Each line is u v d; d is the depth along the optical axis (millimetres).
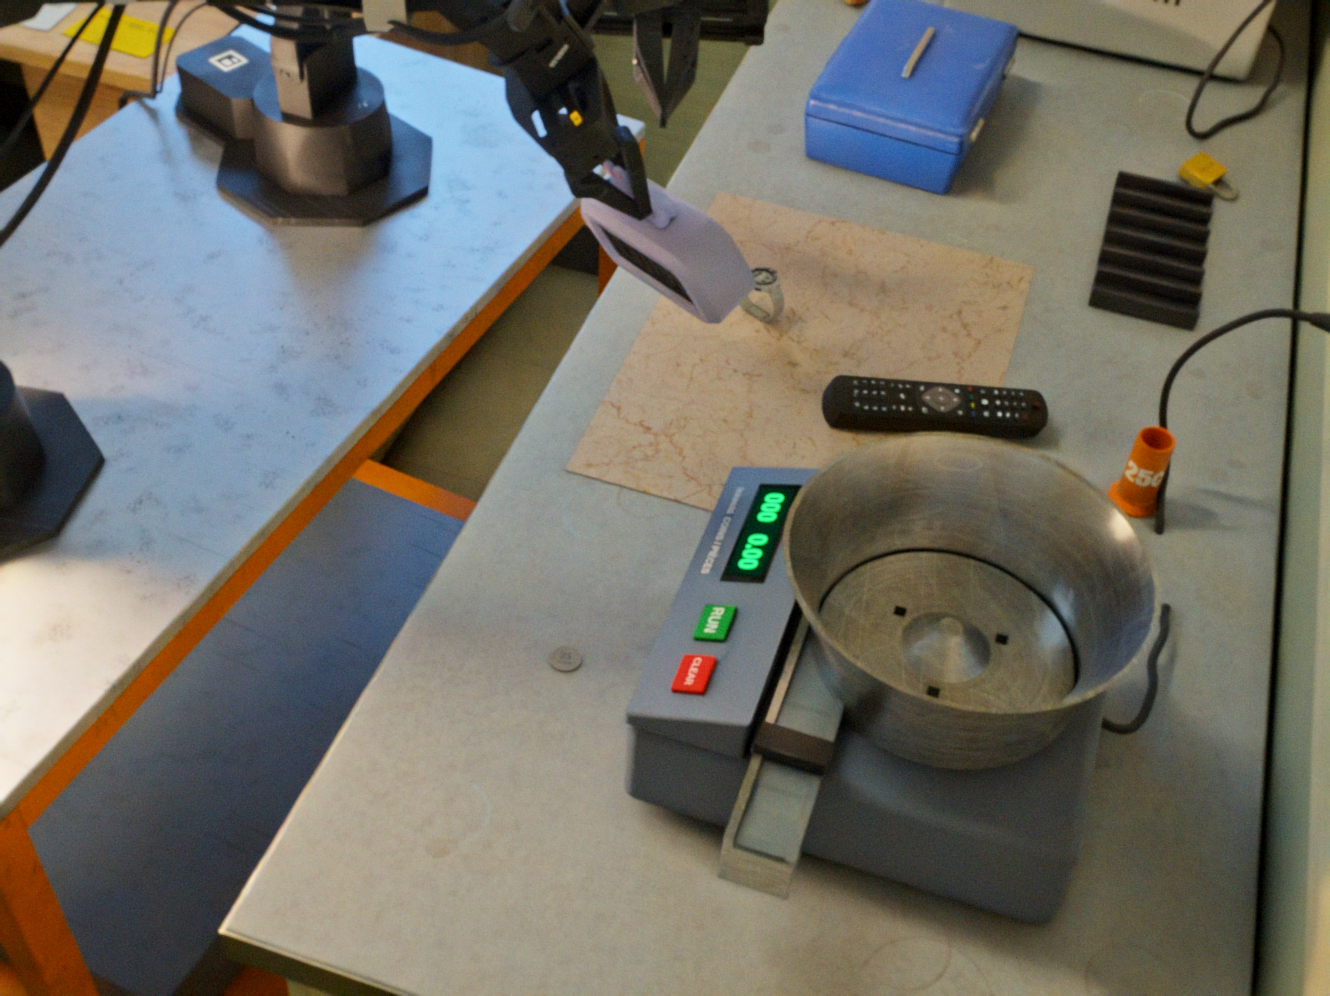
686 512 1224
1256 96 1747
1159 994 956
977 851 934
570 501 1225
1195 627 1173
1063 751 969
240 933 946
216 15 2020
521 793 1029
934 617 1014
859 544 1042
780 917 977
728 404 1317
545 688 1092
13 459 1147
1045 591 1045
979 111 1557
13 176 2976
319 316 1355
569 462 1254
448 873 984
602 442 1273
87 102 960
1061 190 1585
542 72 956
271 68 1538
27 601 1108
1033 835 924
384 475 2160
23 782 1005
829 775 945
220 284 1377
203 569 1140
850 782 942
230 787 1668
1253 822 1051
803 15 1813
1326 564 1106
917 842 947
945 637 994
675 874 994
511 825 1012
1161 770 1077
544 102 963
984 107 1578
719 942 962
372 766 1037
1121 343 1413
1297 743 1050
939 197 1562
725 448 1278
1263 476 1298
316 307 1363
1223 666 1147
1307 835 965
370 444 1294
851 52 1593
